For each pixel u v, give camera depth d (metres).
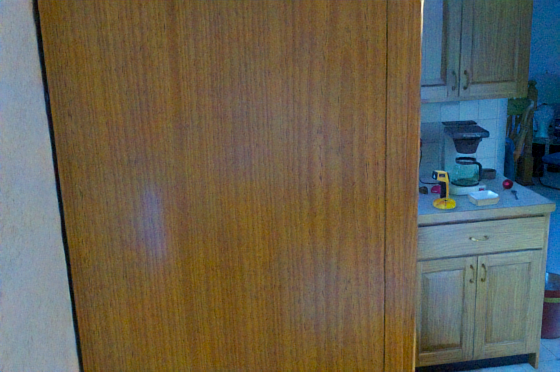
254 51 0.568
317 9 0.567
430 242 3.299
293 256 0.622
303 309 0.638
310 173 0.604
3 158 0.402
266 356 0.644
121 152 0.571
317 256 0.626
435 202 3.327
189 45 0.558
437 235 3.295
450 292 3.393
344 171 0.609
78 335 0.632
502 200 3.411
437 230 3.288
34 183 0.486
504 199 3.426
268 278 0.624
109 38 0.546
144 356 0.624
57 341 0.526
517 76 3.460
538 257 3.422
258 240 0.612
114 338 0.614
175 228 0.597
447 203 3.292
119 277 0.600
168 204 0.590
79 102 0.555
